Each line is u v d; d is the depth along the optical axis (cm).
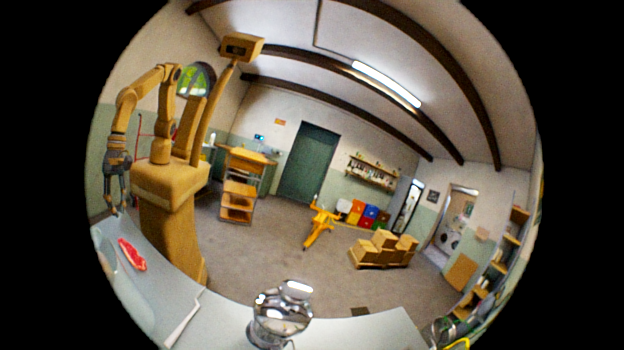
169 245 29.6
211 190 215.3
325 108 314.3
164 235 27.9
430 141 231.0
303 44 119.0
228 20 58.7
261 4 44.5
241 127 302.6
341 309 84.9
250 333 10.7
